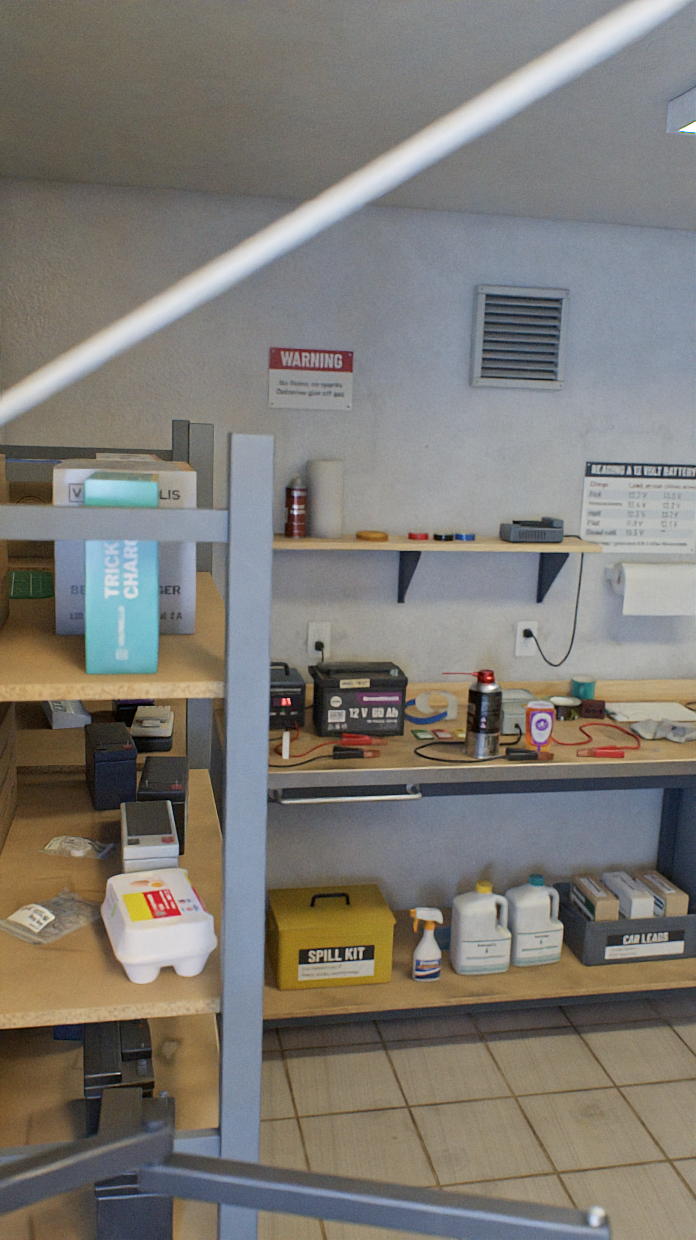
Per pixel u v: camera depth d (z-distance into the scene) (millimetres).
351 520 3299
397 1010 3011
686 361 3408
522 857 3657
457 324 3240
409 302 3198
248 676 984
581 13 1613
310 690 3363
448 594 3411
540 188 2813
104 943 1194
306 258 3114
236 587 965
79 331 3032
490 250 3214
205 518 959
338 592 3338
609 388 3376
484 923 3130
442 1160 2631
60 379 413
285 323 3140
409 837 3558
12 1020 1051
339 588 3336
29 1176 764
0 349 2986
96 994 1090
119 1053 1341
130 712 2002
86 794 1654
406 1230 795
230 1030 1054
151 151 2566
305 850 3494
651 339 3370
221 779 3387
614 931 3231
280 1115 2778
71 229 2974
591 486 3427
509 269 3237
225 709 1007
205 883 1356
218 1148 1092
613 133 2263
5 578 1251
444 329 3235
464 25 1679
